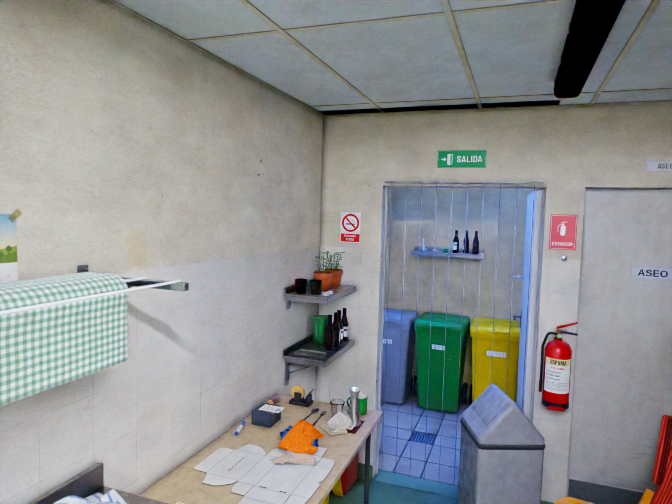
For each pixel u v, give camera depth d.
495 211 4.908
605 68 2.210
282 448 2.273
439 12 1.657
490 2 1.571
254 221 2.618
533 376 3.147
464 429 2.949
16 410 1.405
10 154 1.351
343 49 2.059
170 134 1.959
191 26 1.851
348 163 3.408
